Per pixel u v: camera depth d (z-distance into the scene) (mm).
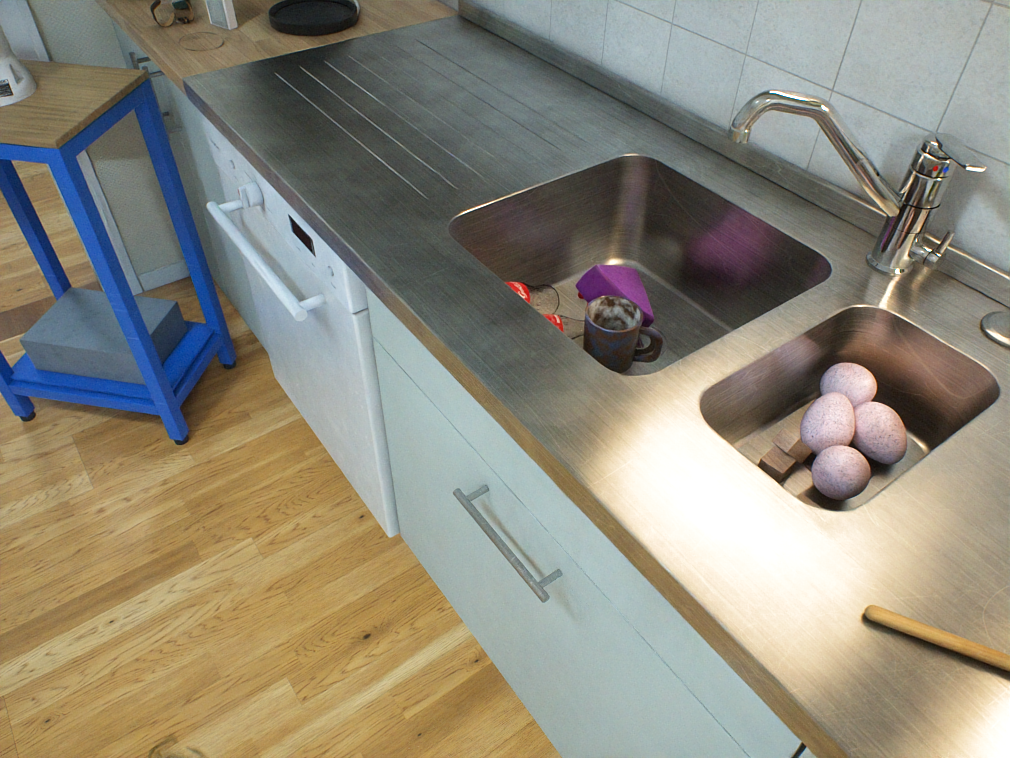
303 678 1489
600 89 1350
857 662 590
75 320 1879
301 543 1713
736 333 874
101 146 2060
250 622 1573
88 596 1611
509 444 912
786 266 1045
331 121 1251
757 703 686
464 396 968
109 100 1466
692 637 735
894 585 640
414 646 1540
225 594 1618
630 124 1257
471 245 1095
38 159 1375
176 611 1589
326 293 1218
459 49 1483
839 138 850
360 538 1725
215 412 2002
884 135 969
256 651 1528
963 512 695
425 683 1485
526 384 809
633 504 697
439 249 989
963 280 946
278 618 1580
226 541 1714
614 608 854
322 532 1735
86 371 1863
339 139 1206
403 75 1389
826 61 994
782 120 1084
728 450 746
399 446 1305
